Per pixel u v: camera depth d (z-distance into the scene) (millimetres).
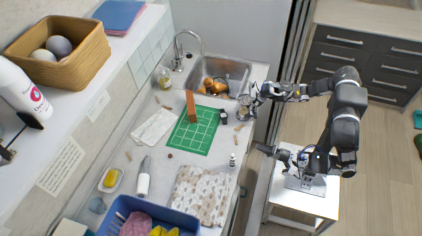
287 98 1297
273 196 1578
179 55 1721
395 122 2442
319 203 1541
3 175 552
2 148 541
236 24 1497
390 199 2010
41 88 709
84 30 750
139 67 1361
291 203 1548
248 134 1327
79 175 1100
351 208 1981
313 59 2396
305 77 2588
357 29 2026
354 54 2213
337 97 1021
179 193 1126
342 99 1009
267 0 1332
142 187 1110
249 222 1945
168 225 1068
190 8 1504
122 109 1309
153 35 1424
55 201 996
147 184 1136
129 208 1061
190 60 1686
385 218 1926
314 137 2377
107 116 1202
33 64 635
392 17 2106
